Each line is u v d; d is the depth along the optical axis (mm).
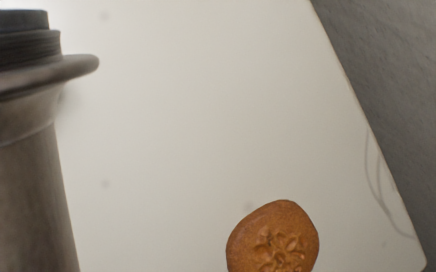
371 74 354
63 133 168
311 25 202
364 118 221
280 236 203
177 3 178
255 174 201
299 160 209
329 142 214
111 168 177
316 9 359
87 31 167
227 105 192
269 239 199
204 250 197
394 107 355
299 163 209
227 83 190
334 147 215
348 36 348
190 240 193
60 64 79
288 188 208
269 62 197
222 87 190
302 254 209
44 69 74
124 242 183
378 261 237
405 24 293
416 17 281
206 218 195
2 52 75
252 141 198
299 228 206
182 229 191
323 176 215
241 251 197
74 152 171
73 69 81
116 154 177
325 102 210
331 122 213
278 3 195
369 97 373
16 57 78
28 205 86
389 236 237
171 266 192
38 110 88
